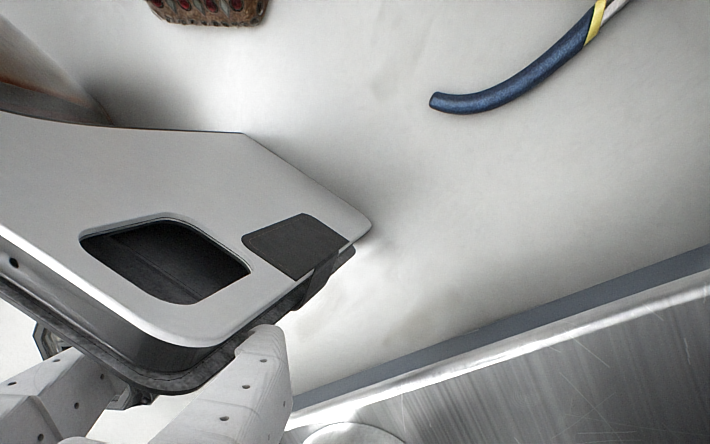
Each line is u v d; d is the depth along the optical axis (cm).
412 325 24.2
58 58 23.6
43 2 22.8
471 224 21.1
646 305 13.6
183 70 21.8
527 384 15.8
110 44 22.5
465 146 19.7
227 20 19.8
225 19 19.7
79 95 20.9
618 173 18.5
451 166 20.2
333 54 19.6
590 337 14.4
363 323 25.1
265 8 19.6
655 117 17.6
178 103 22.6
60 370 9.3
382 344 25.3
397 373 21.2
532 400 16.0
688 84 17.2
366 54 19.2
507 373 15.8
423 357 21.4
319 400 23.5
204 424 7.4
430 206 21.2
